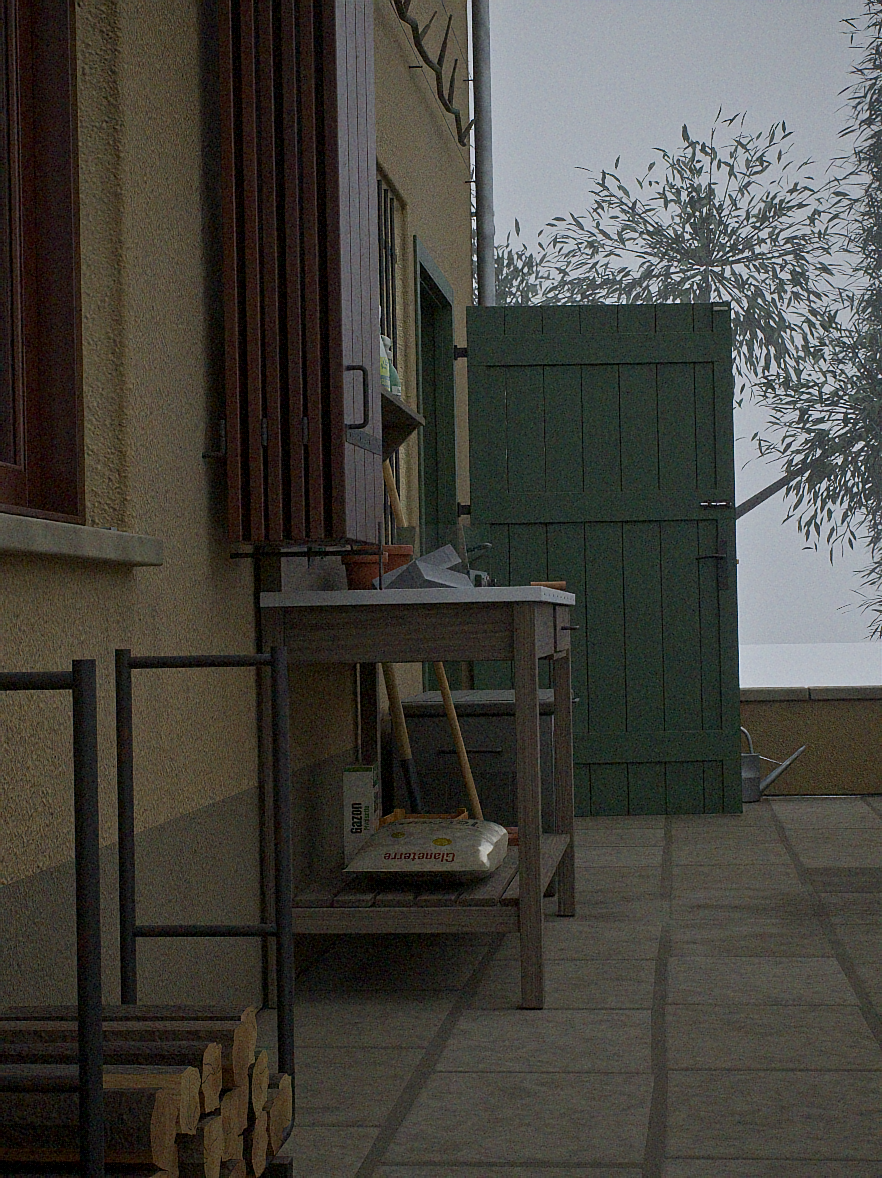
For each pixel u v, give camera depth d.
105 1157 2.117
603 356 8.361
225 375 3.925
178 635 3.699
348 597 4.329
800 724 9.215
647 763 8.356
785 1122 3.292
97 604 3.188
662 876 6.464
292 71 3.909
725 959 4.855
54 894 2.938
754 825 7.978
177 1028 2.453
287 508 3.942
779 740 9.224
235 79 3.948
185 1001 3.692
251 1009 2.618
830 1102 3.422
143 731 3.444
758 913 5.607
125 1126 2.115
